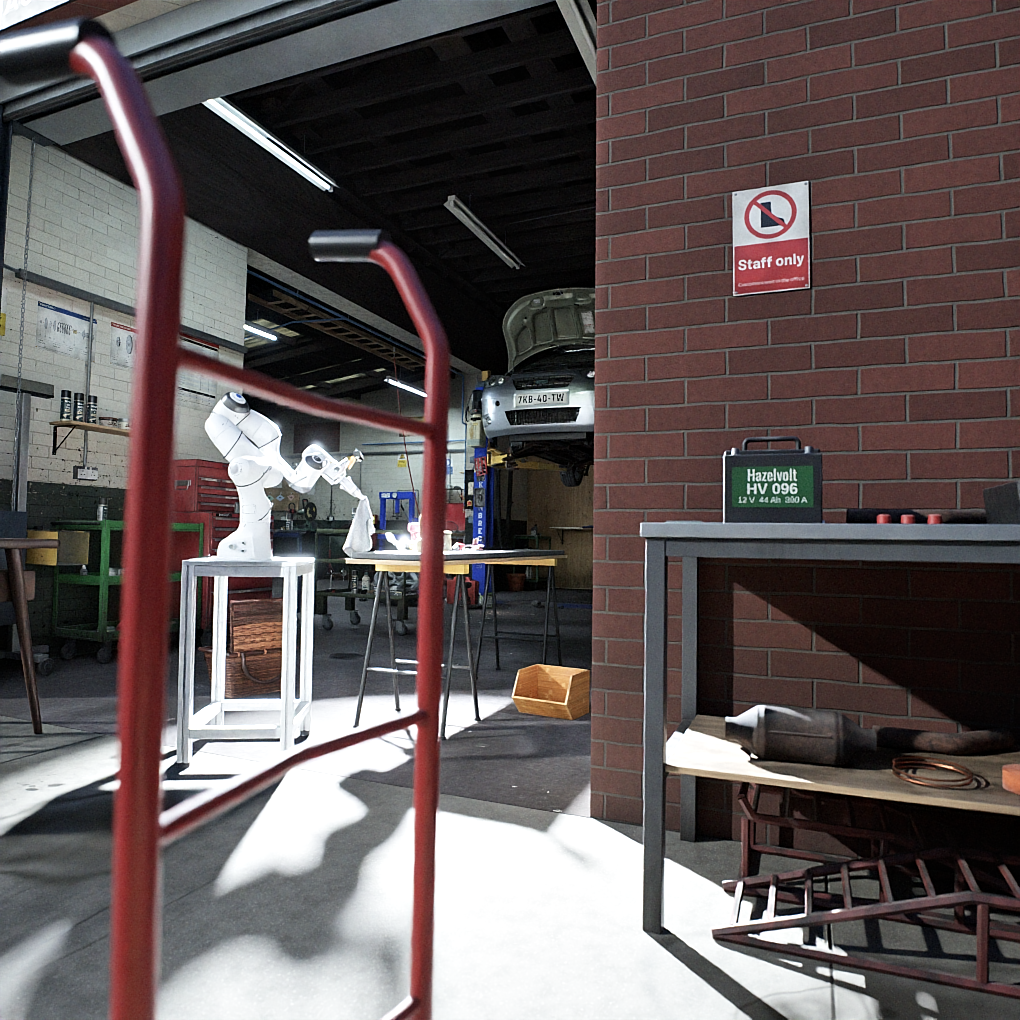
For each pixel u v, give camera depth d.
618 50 2.183
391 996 1.260
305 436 14.269
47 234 4.510
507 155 5.844
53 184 4.543
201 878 1.683
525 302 7.590
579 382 6.822
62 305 4.609
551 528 11.767
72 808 2.089
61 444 4.606
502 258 7.218
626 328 2.135
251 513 2.702
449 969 1.344
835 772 1.461
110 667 4.311
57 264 4.575
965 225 1.808
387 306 8.002
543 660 4.042
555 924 1.511
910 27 1.875
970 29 1.820
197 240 5.658
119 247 5.001
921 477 1.822
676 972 1.343
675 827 2.014
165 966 1.330
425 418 0.741
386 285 7.674
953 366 1.805
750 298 2.003
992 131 1.793
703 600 2.014
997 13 1.798
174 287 0.419
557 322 7.651
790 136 1.981
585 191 6.405
